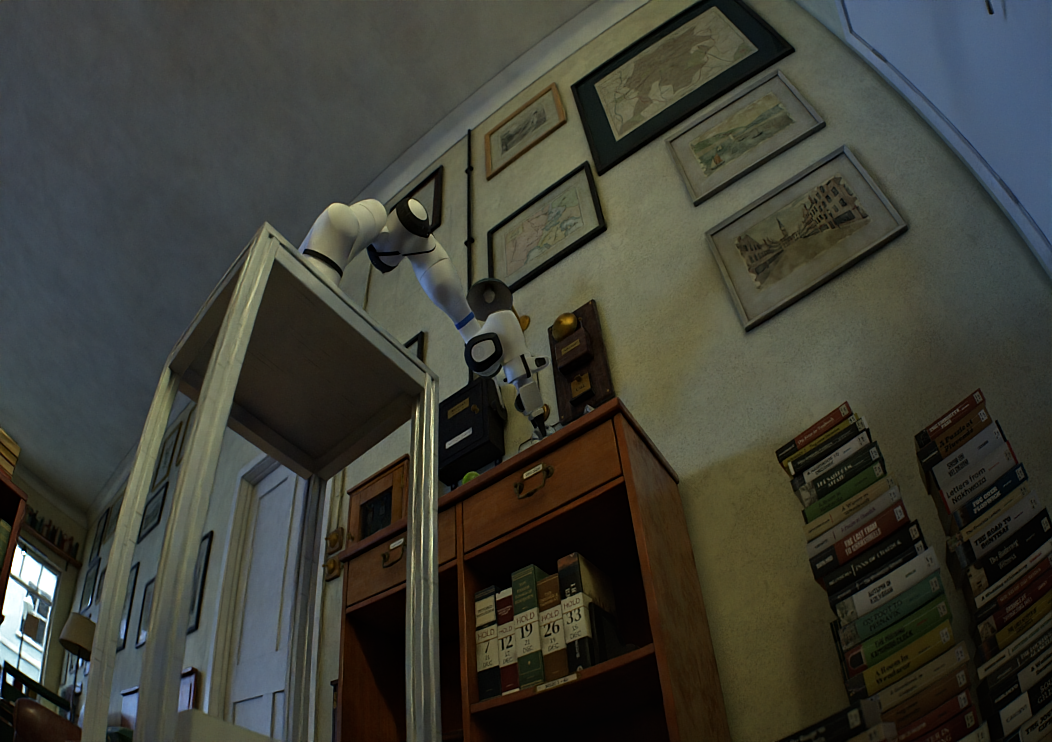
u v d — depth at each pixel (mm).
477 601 1301
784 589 1218
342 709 1335
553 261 2290
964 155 1309
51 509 5569
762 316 1582
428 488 1021
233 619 2709
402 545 1465
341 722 1312
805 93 1910
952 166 1383
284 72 3121
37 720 2317
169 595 521
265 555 2809
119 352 4348
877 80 1716
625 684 1083
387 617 1527
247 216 3743
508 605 1248
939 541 1027
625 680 1064
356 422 1246
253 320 807
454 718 1535
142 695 453
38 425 4806
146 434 923
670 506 1352
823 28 2017
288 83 3174
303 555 1167
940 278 1284
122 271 3816
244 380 1126
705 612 1282
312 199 3749
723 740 1052
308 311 1033
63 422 4830
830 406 1353
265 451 1222
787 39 2119
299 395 1173
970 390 1114
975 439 865
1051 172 863
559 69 3184
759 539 1316
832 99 1813
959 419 913
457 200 3094
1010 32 786
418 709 781
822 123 1770
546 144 2817
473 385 2086
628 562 1431
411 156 3634
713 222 1896
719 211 1902
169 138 3218
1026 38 732
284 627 2422
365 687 1439
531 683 1118
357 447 1241
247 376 1120
